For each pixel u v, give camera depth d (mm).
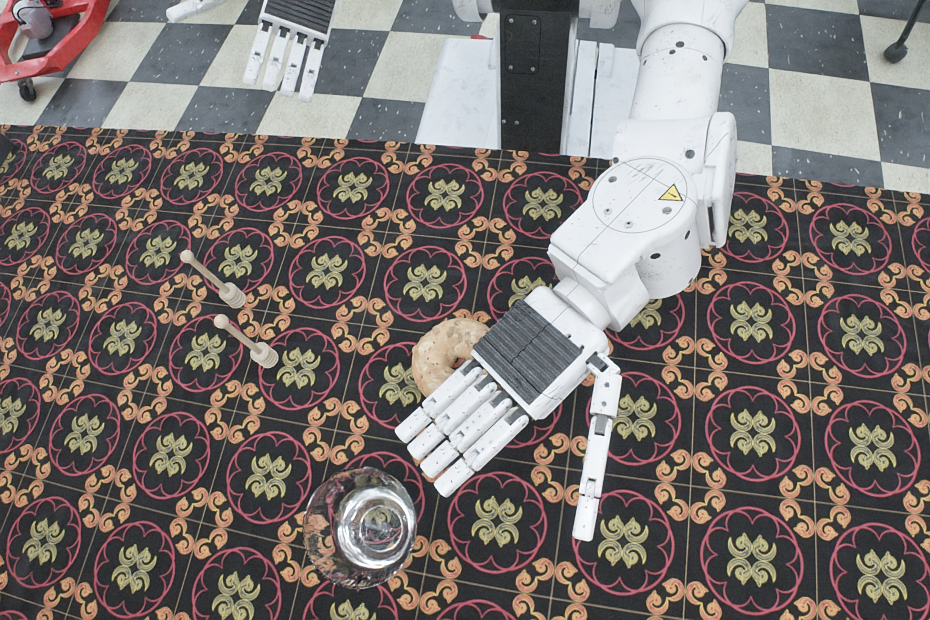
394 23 1846
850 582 436
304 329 585
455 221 621
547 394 415
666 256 414
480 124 1138
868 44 1617
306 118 1704
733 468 485
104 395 577
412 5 1877
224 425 550
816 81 1574
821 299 541
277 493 517
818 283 548
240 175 682
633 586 455
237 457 535
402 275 600
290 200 657
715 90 471
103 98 1861
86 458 549
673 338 541
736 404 508
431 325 573
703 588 448
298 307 597
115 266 646
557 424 519
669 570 457
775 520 463
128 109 1821
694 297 556
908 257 549
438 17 1836
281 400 555
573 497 490
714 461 489
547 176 633
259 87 1787
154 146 721
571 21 761
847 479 469
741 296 551
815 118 1519
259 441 540
